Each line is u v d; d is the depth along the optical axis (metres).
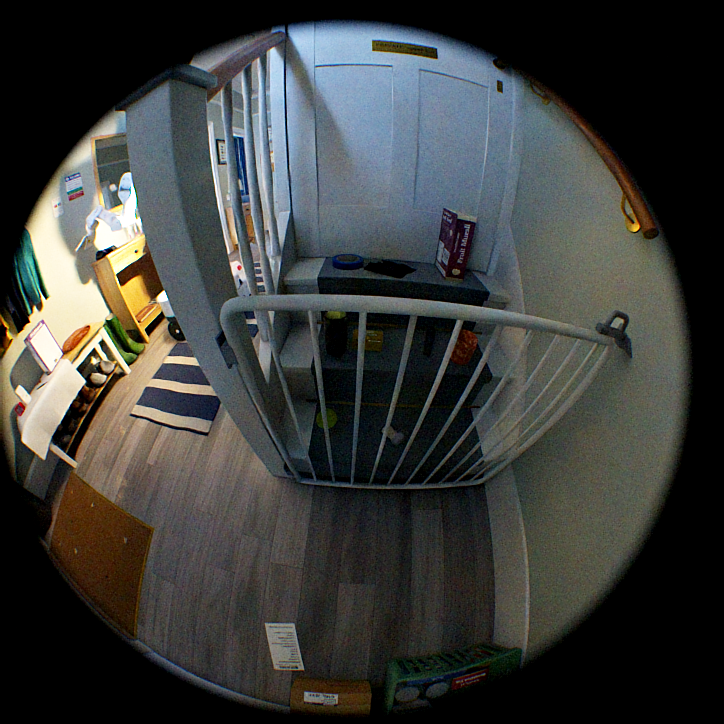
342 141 0.543
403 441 0.757
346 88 0.384
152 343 1.508
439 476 0.832
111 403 1.072
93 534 0.490
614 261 0.242
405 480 0.852
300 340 0.827
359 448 0.744
